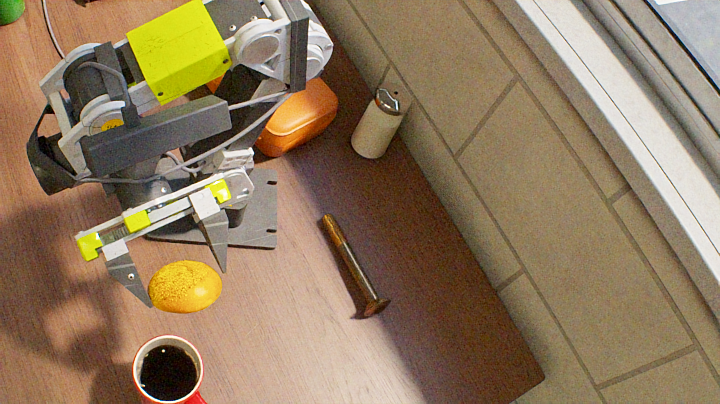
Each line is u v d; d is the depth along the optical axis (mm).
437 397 812
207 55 517
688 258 595
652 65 683
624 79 683
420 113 984
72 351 708
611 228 715
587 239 755
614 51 705
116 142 455
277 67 576
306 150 951
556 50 670
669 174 624
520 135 804
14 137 822
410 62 963
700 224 601
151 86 514
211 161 704
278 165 923
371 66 1063
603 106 645
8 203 773
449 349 852
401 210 945
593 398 824
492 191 890
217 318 783
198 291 582
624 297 726
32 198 787
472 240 968
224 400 734
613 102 656
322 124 925
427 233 938
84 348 715
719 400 633
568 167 747
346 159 964
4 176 790
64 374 692
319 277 852
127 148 462
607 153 687
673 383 690
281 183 909
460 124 906
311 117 893
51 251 761
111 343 728
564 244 793
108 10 981
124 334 738
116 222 581
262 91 620
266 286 824
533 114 772
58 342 708
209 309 786
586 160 718
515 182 841
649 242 670
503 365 863
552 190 784
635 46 696
